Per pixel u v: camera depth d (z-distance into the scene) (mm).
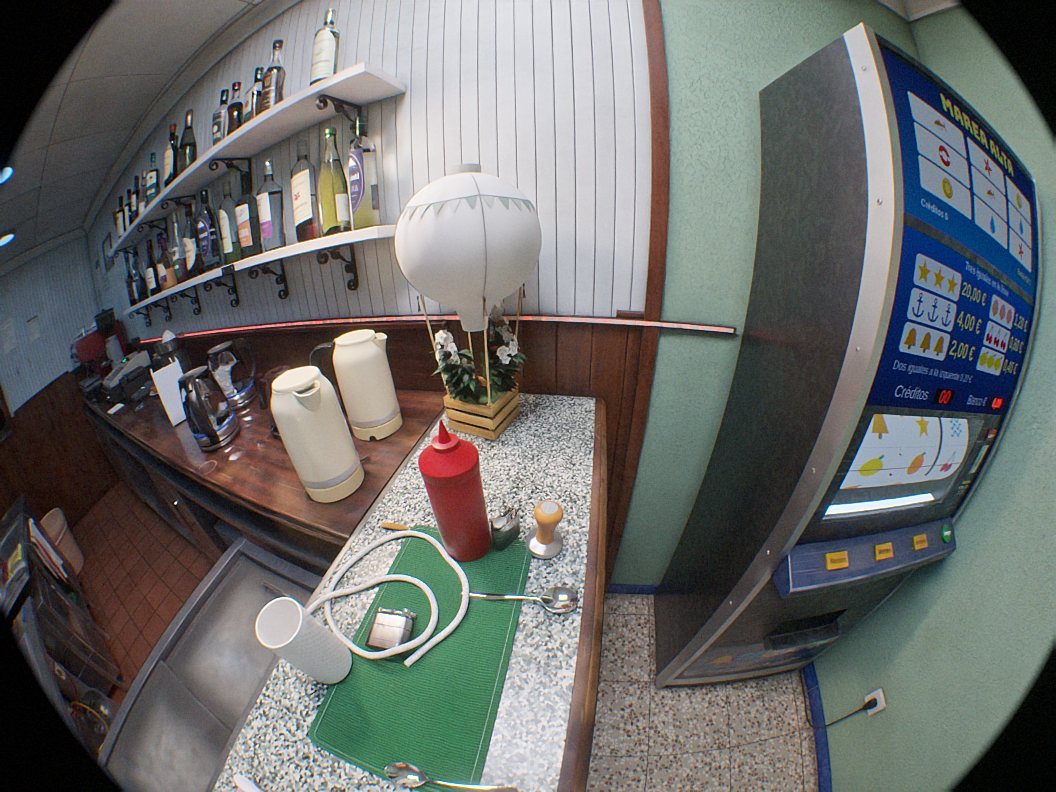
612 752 739
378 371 724
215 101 581
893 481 410
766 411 616
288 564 636
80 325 1128
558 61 540
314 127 664
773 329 592
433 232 499
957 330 250
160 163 701
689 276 743
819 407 429
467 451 414
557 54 530
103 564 849
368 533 517
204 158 546
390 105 630
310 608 361
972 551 297
